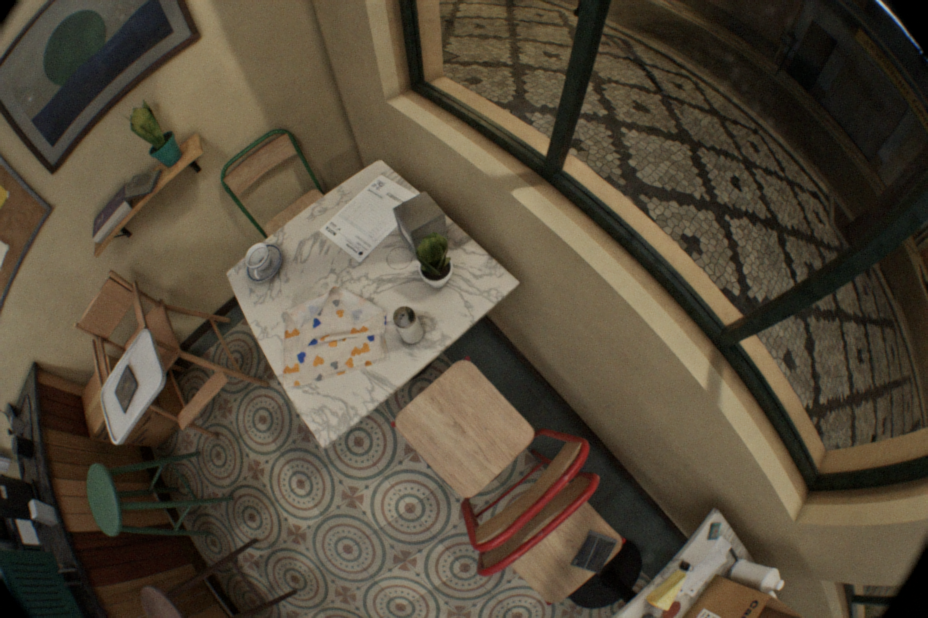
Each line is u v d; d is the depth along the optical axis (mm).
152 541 847
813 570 278
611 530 843
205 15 557
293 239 980
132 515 841
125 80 495
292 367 813
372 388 791
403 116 917
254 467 1348
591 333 850
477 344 1587
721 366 569
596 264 675
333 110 1268
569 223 719
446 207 1131
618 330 730
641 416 868
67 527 381
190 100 765
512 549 586
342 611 1050
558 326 999
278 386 1519
